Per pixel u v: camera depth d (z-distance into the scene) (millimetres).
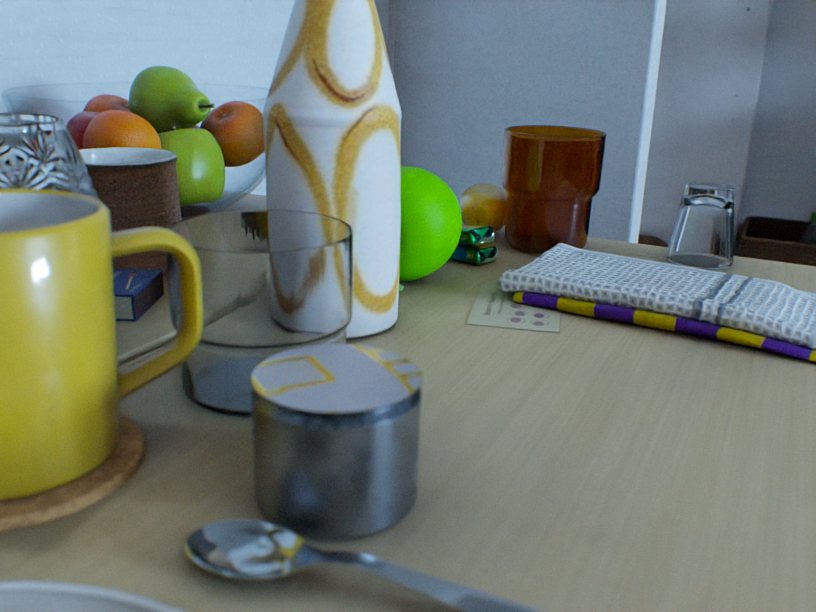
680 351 459
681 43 2250
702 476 328
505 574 265
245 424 360
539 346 460
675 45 2258
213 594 252
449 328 484
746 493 317
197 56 995
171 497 303
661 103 2315
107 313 301
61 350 280
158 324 477
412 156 1448
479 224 682
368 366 298
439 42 1341
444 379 413
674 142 2329
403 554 274
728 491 318
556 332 483
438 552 275
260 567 263
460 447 346
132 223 538
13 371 271
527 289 528
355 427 264
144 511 294
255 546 272
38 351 274
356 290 451
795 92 2226
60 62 815
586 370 429
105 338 301
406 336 469
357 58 421
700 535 289
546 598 254
